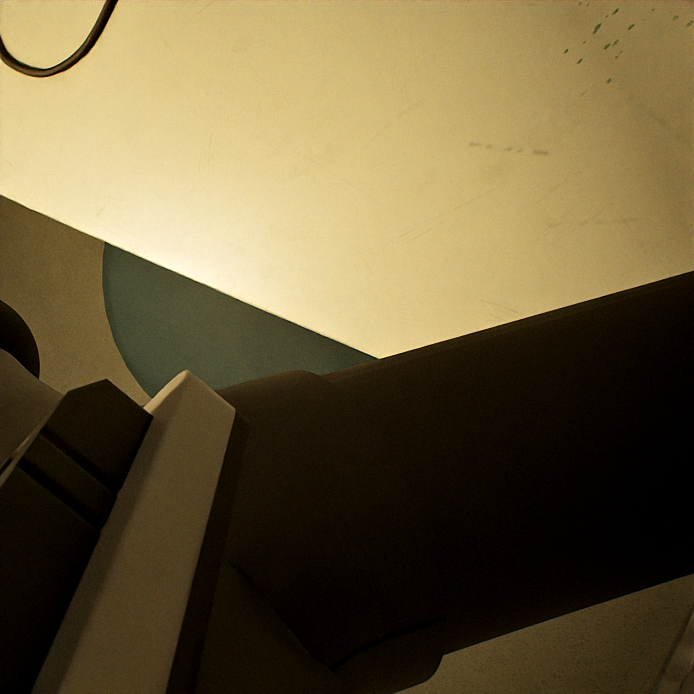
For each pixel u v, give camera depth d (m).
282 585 0.088
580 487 0.101
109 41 0.455
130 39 0.446
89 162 0.477
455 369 0.110
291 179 0.398
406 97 0.361
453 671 1.295
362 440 0.098
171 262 0.450
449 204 0.356
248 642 0.065
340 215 0.386
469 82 0.345
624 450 0.103
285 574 0.088
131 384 1.616
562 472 0.101
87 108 0.472
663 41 0.306
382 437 0.101
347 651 0.092
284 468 0.095
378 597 0.093
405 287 0.372
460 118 0.349
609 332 0.114
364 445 0.098
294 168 0.397
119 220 0.469
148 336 0.804
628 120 0.315
